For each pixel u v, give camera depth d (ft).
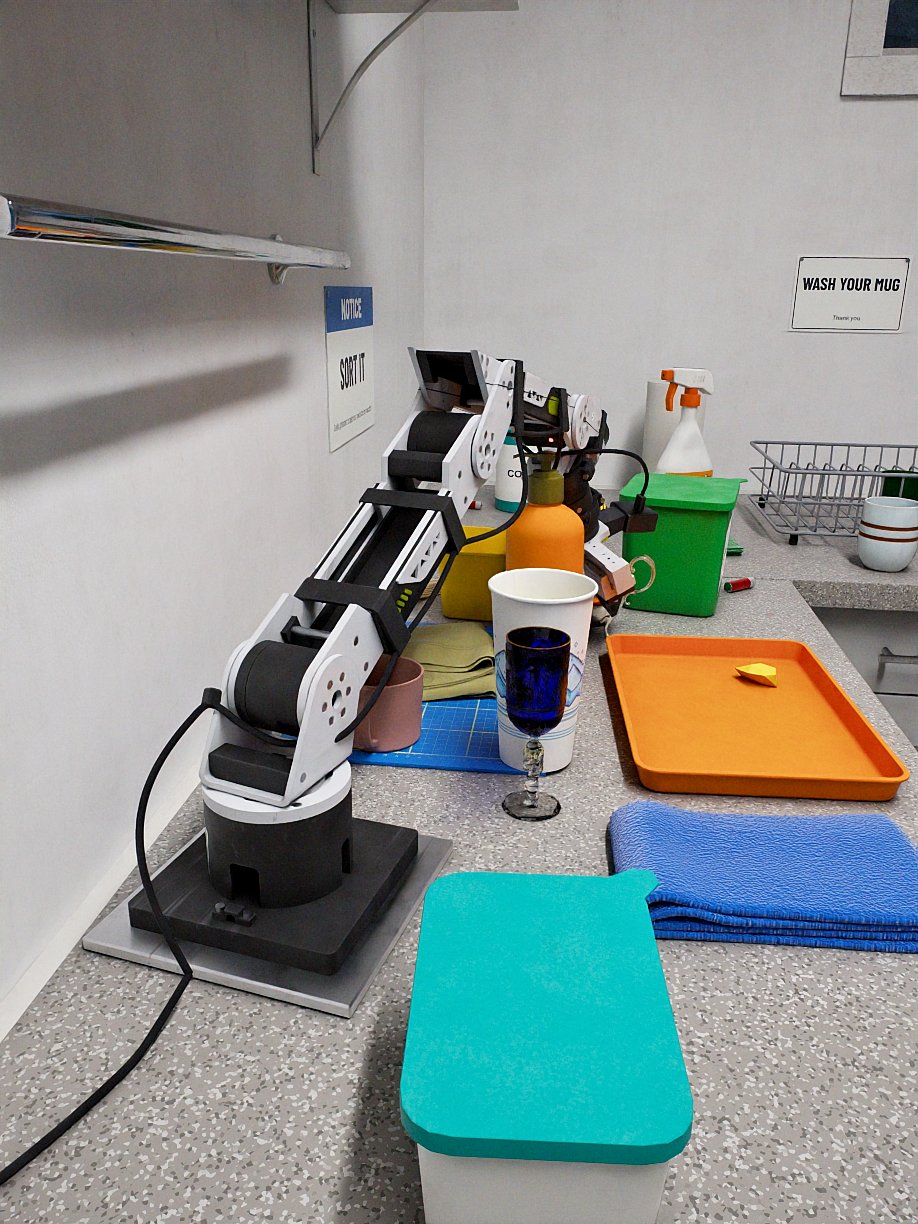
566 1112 1.190
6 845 1.737
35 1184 1.413
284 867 1.892
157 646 2.350
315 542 3.802
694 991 1.822
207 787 1.937
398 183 5.167
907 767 2.698
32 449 1.758
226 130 2.637
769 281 5.953
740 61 5.592
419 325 6.105
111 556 2.087
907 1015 1.768
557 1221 1.226
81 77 1.865
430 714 2.966
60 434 1.853
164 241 1.714
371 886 1.995
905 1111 1.560
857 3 5.402
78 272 1.890
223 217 2.647
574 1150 1.153
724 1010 1.774
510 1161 1.187
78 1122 1.519
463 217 6.039
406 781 2.584
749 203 5.826
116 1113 1.536
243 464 2.910
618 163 5.838
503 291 6.153
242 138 2.764
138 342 2.166
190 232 1.828
